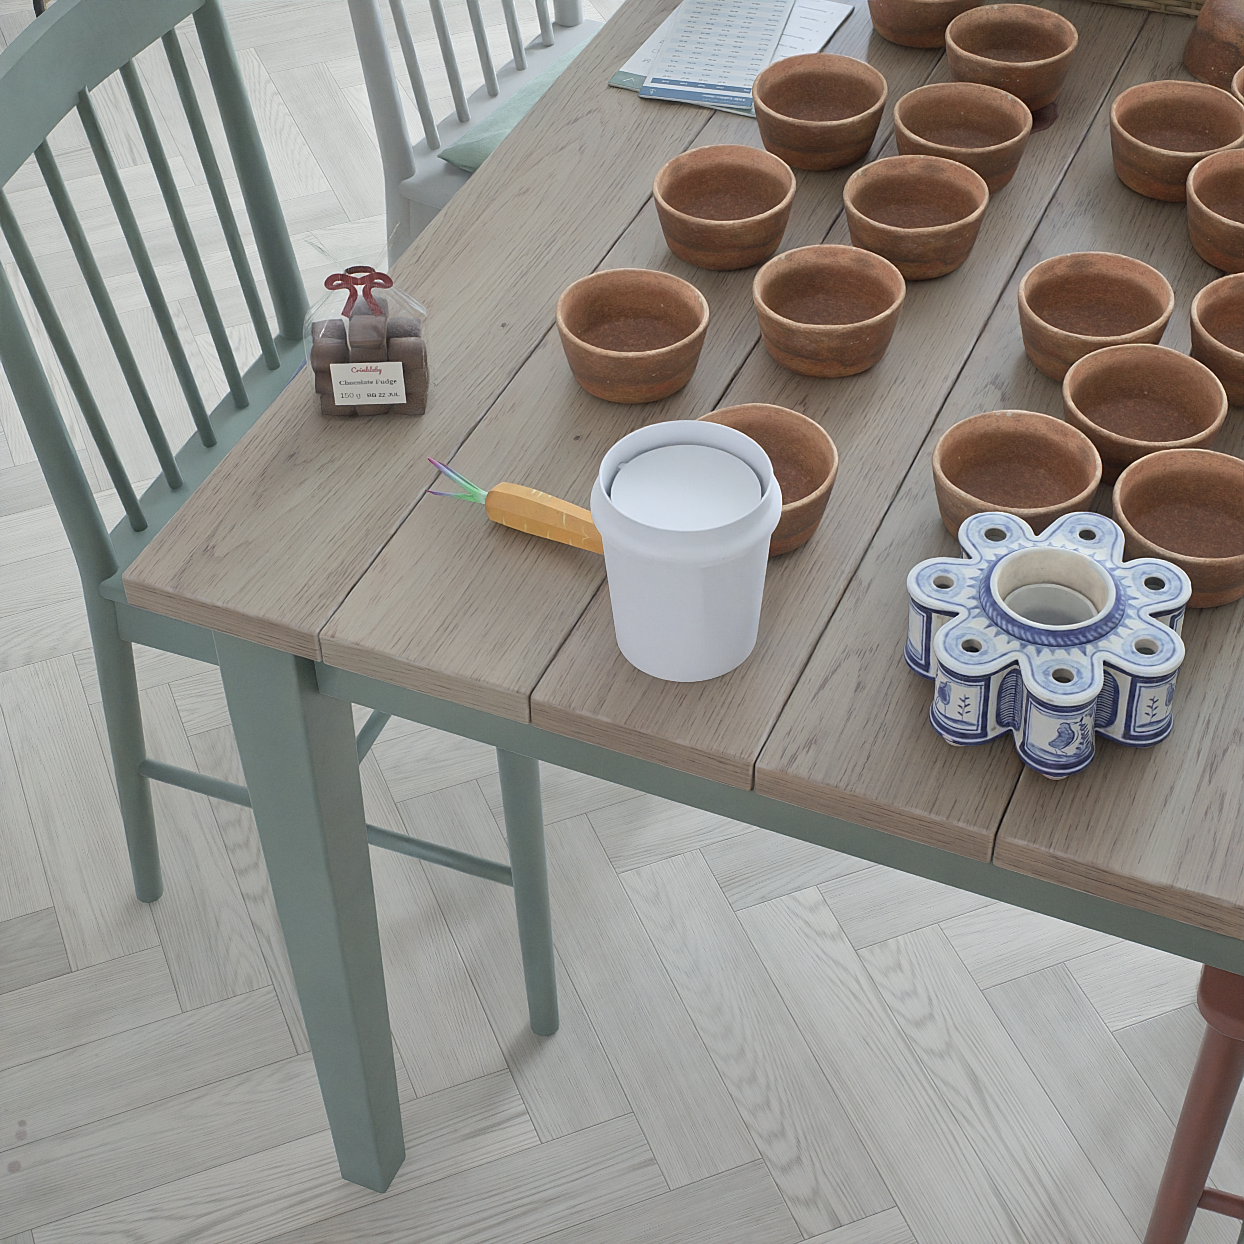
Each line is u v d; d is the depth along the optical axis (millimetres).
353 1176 1975
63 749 2387
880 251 1662
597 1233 1943
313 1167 1999
